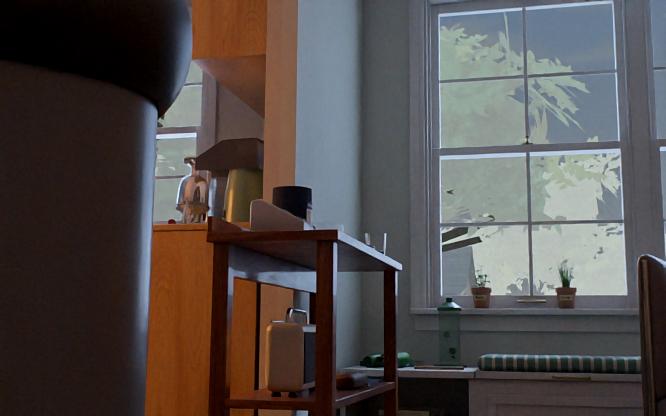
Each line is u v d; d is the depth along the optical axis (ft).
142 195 0.559
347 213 10.481
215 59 8.677
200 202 9.437
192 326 8.236
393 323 8.010
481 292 10.709
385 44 11.661
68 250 0.505
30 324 0.485
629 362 8.850
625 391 8.815
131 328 0.539
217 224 5.896
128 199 0.542
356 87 11.247
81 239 0.511
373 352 11.041
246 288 8.165
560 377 8.838
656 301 5.698
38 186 0.497
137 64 0.539
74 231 0.508
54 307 0.495
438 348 10.850
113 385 0.519
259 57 8.600
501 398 9.081
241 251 6.093
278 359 5.838
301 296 8.303
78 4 0.504
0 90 0.490
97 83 0.529
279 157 8.275
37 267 0.492
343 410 9.544
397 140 11.408
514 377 9.064
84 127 0.520
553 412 8.952
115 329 0.524
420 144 11.286
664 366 5.632
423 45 11.498
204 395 8.099
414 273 11.021
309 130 8.781
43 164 0.501
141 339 0.553
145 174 0.564
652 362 5.648
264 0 8.596
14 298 0.481
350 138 10.780
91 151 0.522
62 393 0.492
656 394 5.629
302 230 5.622
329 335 5.505
